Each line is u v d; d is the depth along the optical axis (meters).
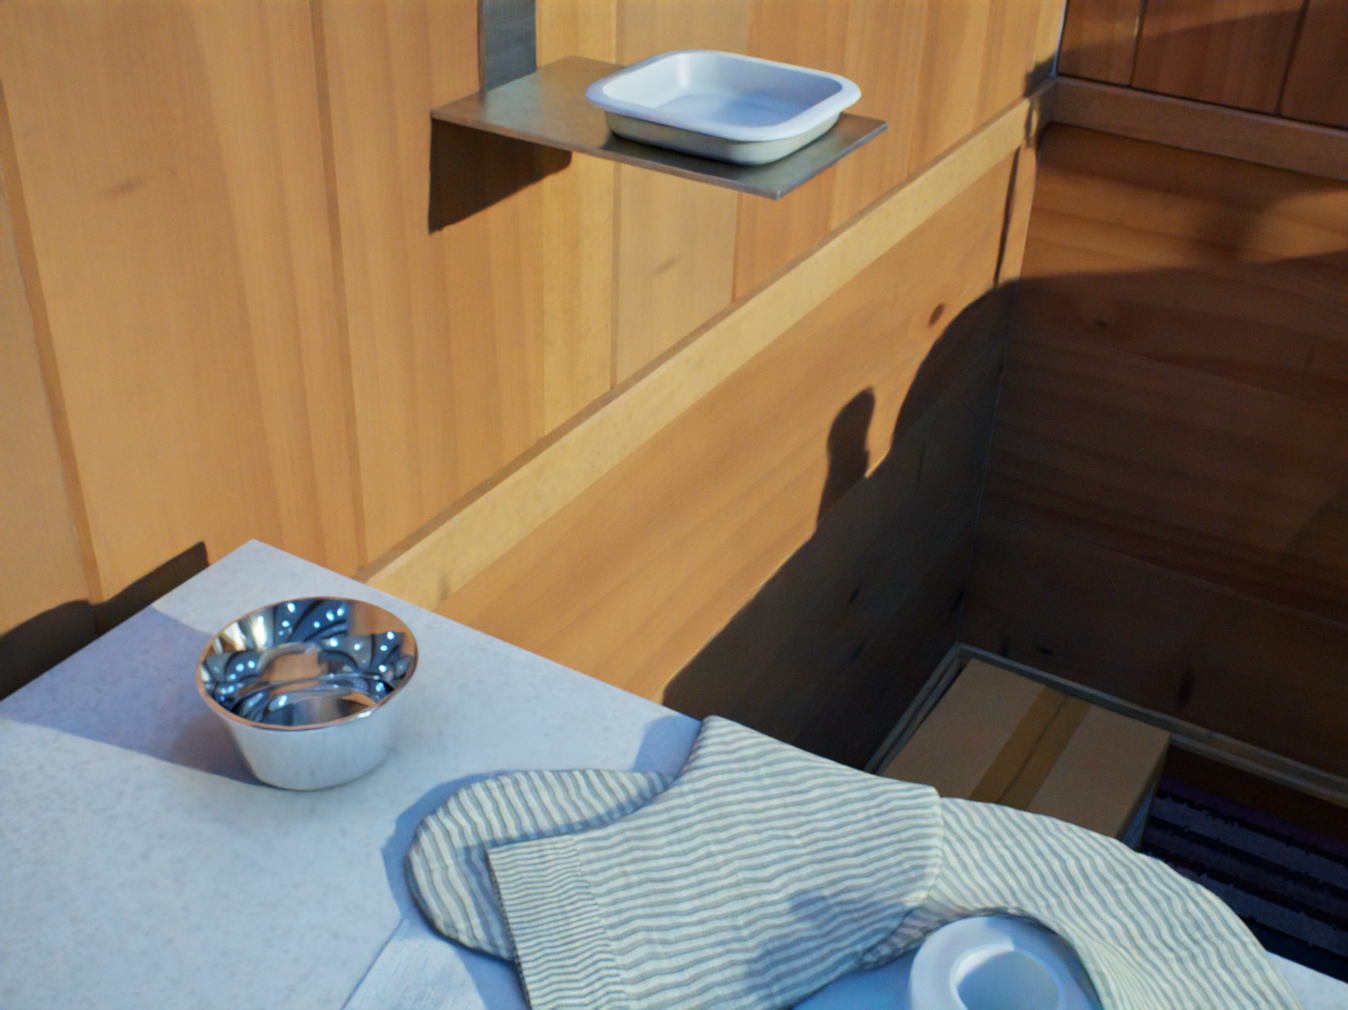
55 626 0.558
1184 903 0.449
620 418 0.886
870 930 0.422
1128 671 1.754
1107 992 0.384
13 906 0.435
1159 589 1.686
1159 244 1.512
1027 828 0.475
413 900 0.443
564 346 0.821
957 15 1.203
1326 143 1.383
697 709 1.159
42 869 0.447
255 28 0.557
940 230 1.327
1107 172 1.506
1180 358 1.554
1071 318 1.595
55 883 0.443
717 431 1.035
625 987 0.412
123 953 0.422
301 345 0.632
